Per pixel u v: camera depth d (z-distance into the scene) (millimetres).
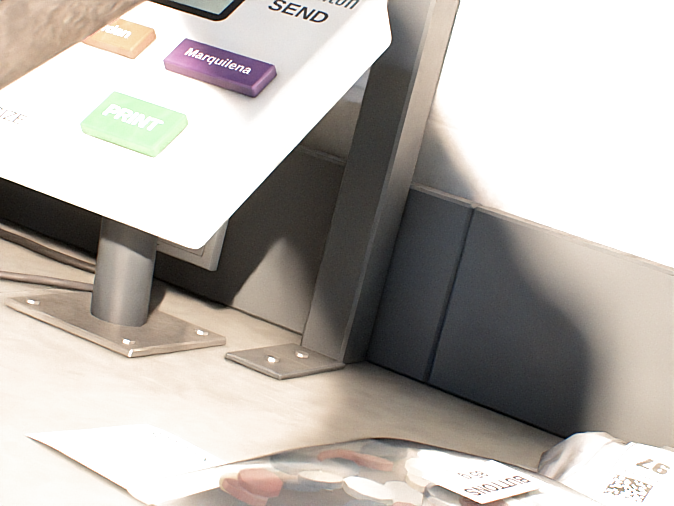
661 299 979
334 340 1047
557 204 1049
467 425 991
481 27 1071
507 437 987
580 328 1004
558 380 1011
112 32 916
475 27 1073
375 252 1040
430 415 992
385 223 1040
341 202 1042
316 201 1088
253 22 918
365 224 1035
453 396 1046
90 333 968
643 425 986
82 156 861
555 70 1048
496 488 567
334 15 912
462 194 1081
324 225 1086
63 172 870
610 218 1033
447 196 1046
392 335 1064
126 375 923
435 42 1024
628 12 1024
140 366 946
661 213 1017
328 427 921
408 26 1016
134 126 859
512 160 1063
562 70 1045
